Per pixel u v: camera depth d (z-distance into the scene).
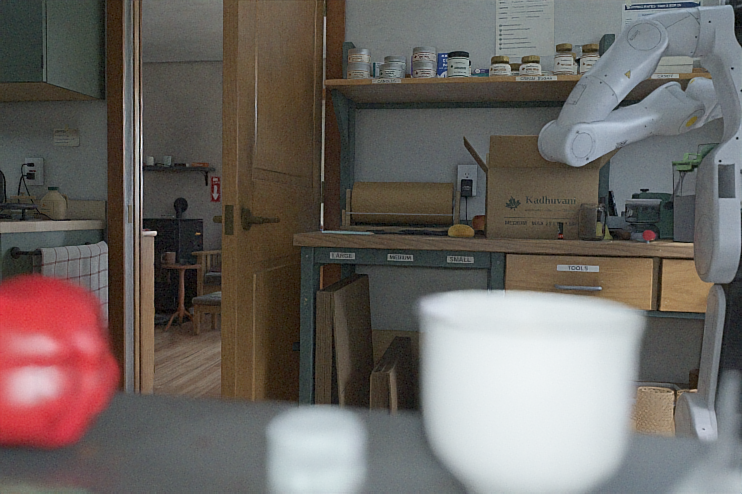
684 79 1.892
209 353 4.068
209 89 5.828
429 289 2.427
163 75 5.903
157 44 5.265
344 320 1.914
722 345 1.253
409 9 2.383
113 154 2.618
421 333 2.391
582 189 1.724
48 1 2.269
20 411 0.234
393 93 2.206
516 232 1.759
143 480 0.242
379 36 2.409
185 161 5.909
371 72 2.422
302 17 2.161
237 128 1.609
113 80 2.600
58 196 2.470
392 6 2.394
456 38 2.358
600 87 1.219
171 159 5.934
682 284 1.619
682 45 1.261
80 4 2.449
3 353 0.233
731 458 0.213
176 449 0.274
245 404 0.339
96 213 2.643
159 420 0.311
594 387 0.204
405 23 2.389
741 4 1.248
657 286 1.648
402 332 2.404
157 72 5.912
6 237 2.101
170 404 0.337
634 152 2.266
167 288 5.394
